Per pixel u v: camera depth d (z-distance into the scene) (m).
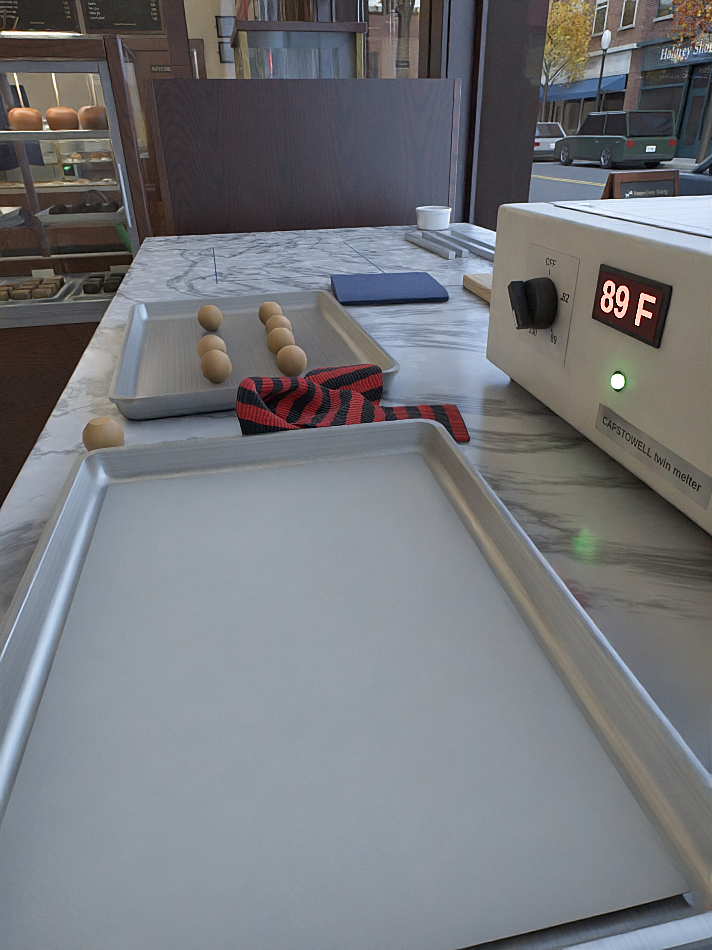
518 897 0.186
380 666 0.268
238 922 0.181
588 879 0.190
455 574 0.322
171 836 0.204
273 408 0.488
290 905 0.185
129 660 0.273
